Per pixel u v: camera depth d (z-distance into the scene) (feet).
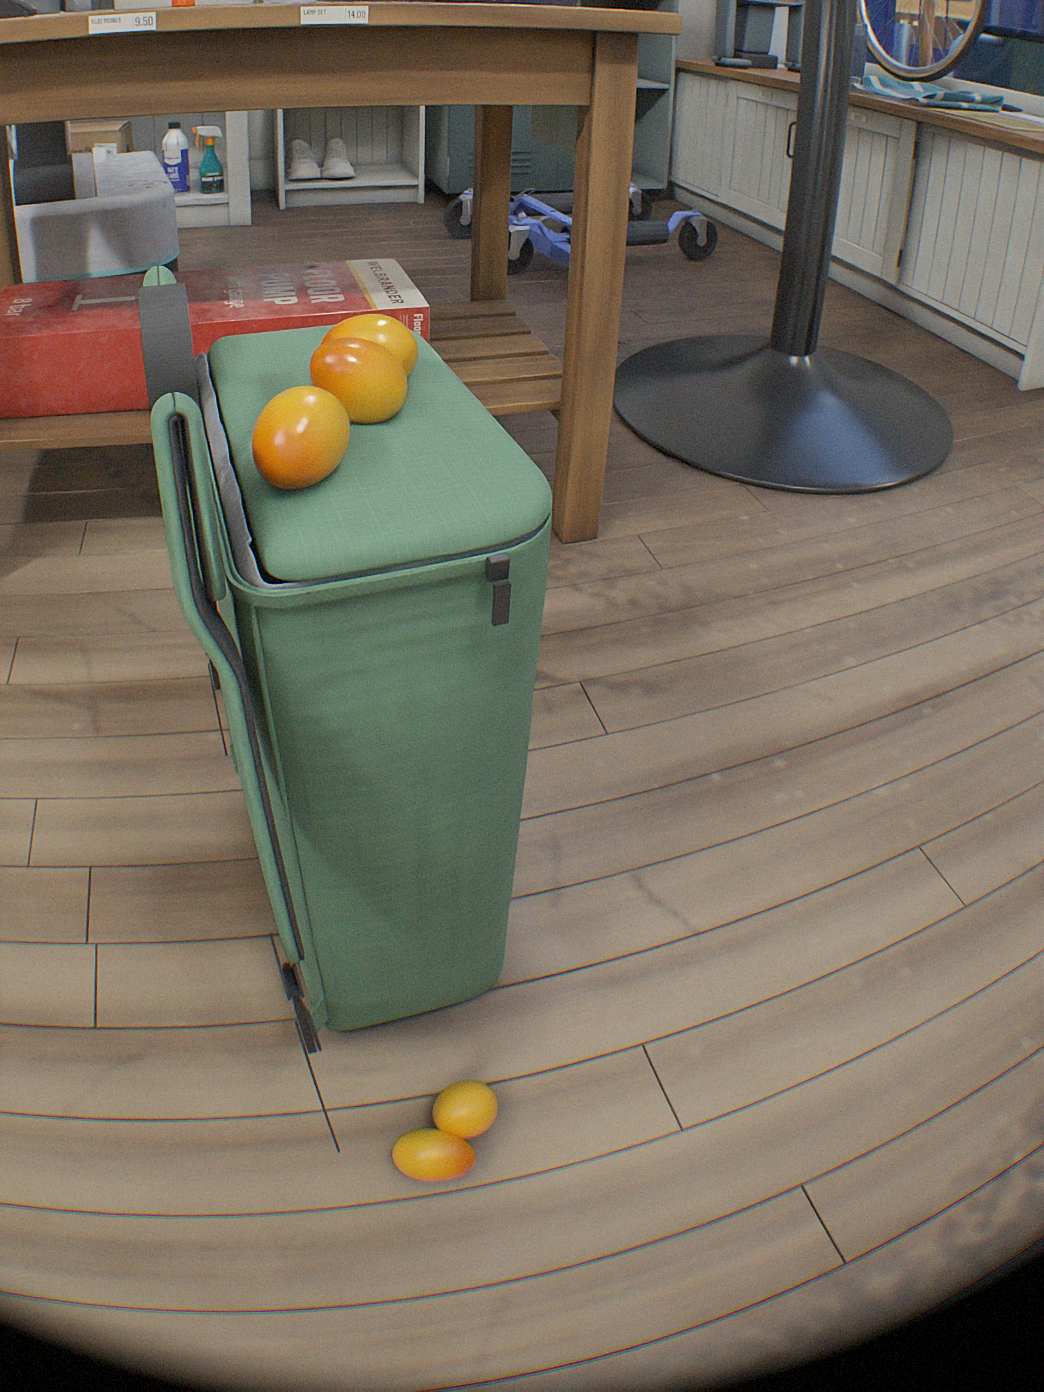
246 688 1.172
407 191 10.492
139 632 3.257
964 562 3.684
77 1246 0.977
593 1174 1.319
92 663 3.045
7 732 2.634
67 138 5.055
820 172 4.753
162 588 3.543
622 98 3.325
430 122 10.690
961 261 6.114
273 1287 0.978
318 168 10.229
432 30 3.102
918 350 6.282
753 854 2.281
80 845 2.227
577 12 3.075
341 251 8.471
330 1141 1.408
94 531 3.900
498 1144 1.416
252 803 1.154
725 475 4.513
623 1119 1.468
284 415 1.314
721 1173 1.277
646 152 11.101
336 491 1.343
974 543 3.826
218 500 1.413
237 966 1.898
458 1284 1.024
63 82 2.841
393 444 1.483
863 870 2.161
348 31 3.033
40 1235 0.977
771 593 3.575
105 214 5.052
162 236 5.359
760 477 4.444
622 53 3.265
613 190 3.443
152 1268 0.969
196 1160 1.303
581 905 2.146
